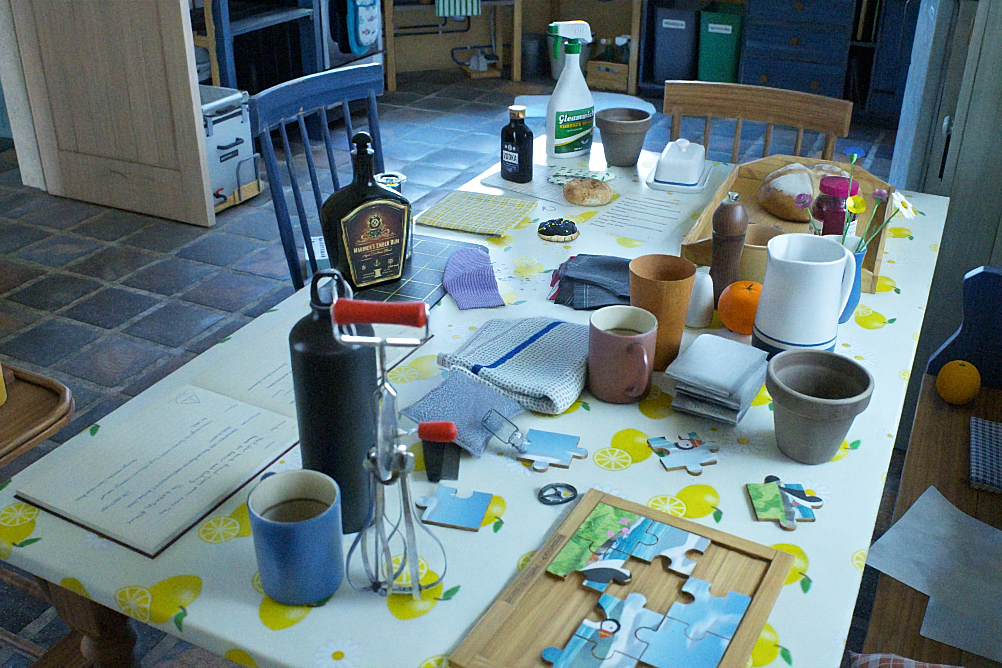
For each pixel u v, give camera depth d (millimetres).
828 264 1156
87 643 1103
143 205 3813
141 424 1135
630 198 1833
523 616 878
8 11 3746
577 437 1128
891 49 4774
